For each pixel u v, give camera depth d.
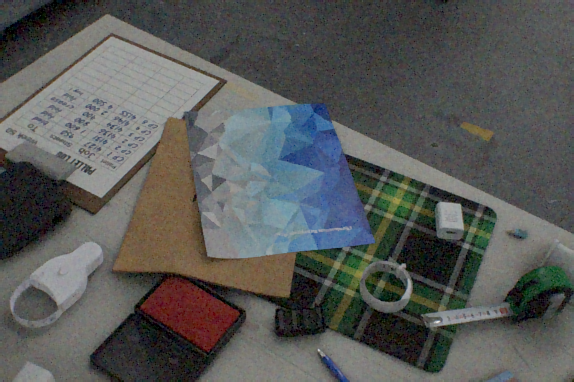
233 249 0.857
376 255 0.868
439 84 2.500
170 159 0.959
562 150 2.304
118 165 0.946
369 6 2.808
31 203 0.863
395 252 0.872
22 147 0.945
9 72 2.421
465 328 0.809
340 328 0.796
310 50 2.594
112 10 2.698
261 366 0.763
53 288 0.791
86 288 0.818
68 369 0.749
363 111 2.382
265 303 0.817
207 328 0.775
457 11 2.817
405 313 0.814
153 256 0.840
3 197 0.866
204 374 0.753
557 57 2.645
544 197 2.158
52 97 1.030
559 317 0.825
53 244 0.858
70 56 1.103
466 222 0.911
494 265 0.872
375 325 0.801
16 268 0.832
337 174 0.954
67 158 0.949
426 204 0.929
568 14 2.845
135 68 1.085
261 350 0.776
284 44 2.610
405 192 0.941
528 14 2.830
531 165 2.249
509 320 0.819
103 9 2.699
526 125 2.377
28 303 0.800
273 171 0.952
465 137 2.321
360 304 0.819
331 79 2.487
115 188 0.920
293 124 1.021
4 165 0.937
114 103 1.028
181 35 2.614
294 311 0.794
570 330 0.814
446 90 2.480
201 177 0.939
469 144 2.300
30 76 1.066
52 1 2.717
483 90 2.491
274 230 0.881
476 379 0.766
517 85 2.520
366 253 0.869
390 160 0.985
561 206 2.137
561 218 2.104
